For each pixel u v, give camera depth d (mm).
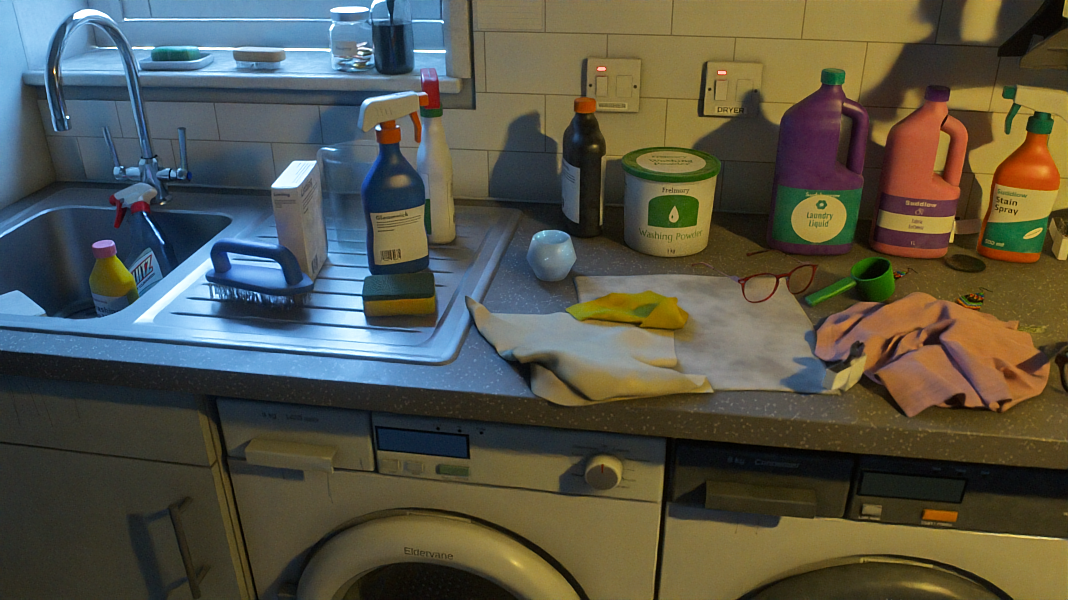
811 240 1277
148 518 1214
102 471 1186
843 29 1294
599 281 1218
